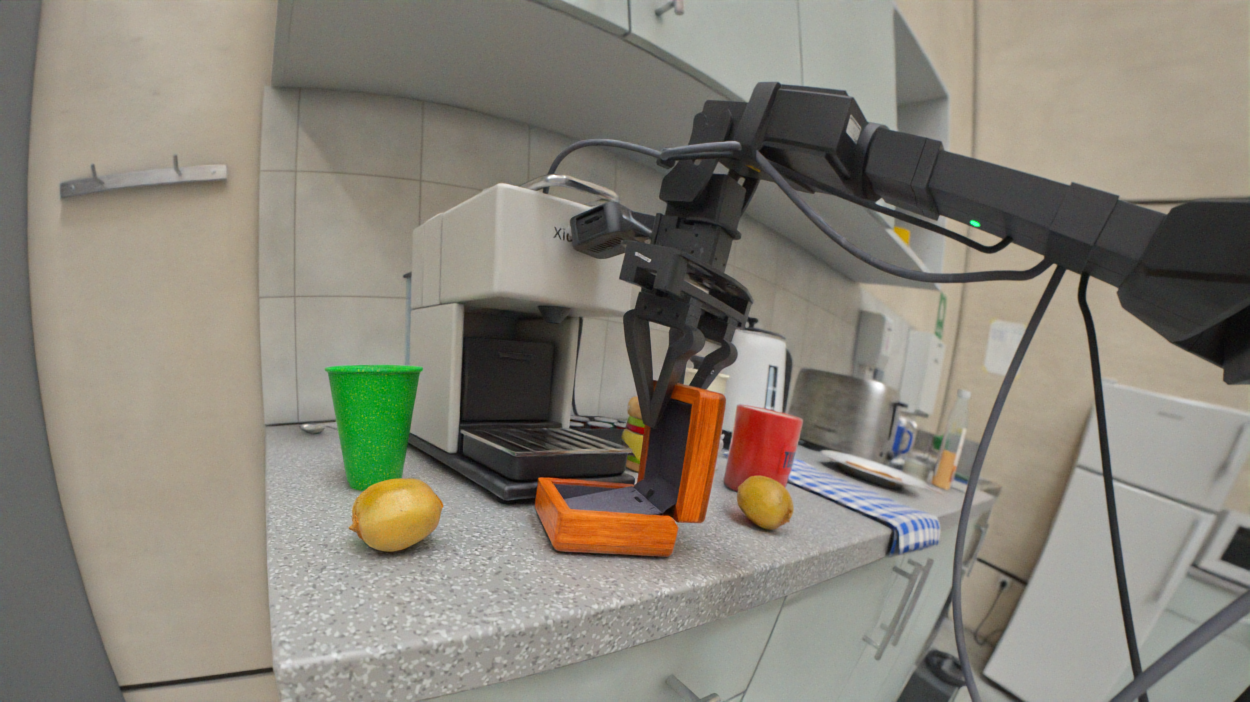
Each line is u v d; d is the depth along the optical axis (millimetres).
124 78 403
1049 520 1153
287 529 319
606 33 336
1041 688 964
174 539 736
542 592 249
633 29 322
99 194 475
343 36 377
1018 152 816
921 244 766
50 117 388
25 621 490
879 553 387
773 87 137
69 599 638
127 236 520
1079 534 821
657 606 254
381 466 386
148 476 680
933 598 784
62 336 543
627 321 270
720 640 358
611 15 310
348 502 373
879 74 412
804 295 967
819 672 524
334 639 205
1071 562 858
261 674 911
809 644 459
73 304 531
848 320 1074
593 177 686
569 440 413
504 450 368
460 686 225
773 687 462
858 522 396
